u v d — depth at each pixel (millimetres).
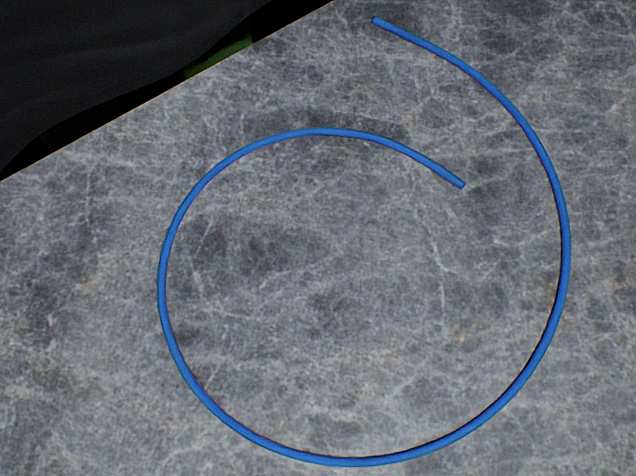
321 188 378
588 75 396
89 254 369
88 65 360
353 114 389
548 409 350
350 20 404
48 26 325
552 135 387
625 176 381
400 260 368
